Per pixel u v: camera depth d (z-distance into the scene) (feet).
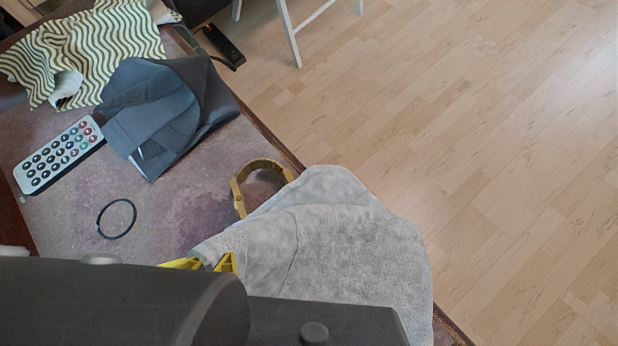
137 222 1.082
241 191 0.991
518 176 3.549
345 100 4.204
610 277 3.069
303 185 0.939
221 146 1.165
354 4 4.886
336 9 4.886
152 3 1.463
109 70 1.364
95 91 1.338
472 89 4.058
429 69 4.253
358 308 0.241
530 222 3.342
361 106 4.140
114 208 1.113
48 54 1.280
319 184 0.962
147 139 1.157
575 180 3.464
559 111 3.805
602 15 4.285
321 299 0.828
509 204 3.439
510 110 3.882
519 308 3.045
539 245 3.245
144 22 1.401
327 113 4.155
